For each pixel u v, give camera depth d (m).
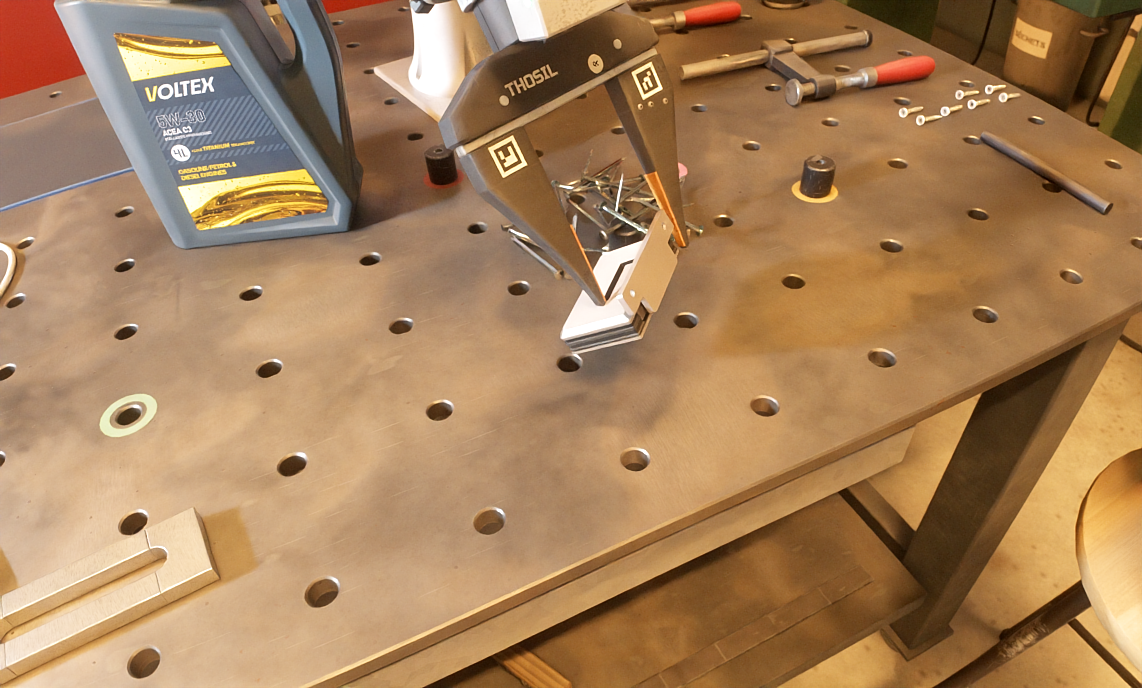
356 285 0.622
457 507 0.454
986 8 2.897
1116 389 1.607
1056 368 0.756
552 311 0.586
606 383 0.525
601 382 0.526
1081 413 1.564
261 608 0.412
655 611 1.078
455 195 0.720
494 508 0.453
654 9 1.061
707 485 0.457
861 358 0.531
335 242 0.670
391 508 0.456
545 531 0.439
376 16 1.095
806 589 1.092
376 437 0.499
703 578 1.112
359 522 0.450
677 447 0.480
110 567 0.420
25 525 0.457
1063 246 0.617
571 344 0.477
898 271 0.602
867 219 0.657
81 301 0.625
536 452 0.482
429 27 0.827
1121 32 2.420
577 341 0.473
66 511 0.464
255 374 0.549
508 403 0.515
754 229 0.654
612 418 0.500
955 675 0.878
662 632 1.055
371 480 0.473
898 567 1.110
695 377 0.525
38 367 0.566
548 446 0.485
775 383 0.517
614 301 0.465
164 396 0.537
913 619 1.135
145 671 0.425
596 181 0.692
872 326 0.555
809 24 0.994
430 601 0.410
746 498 0.463
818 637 1.038
